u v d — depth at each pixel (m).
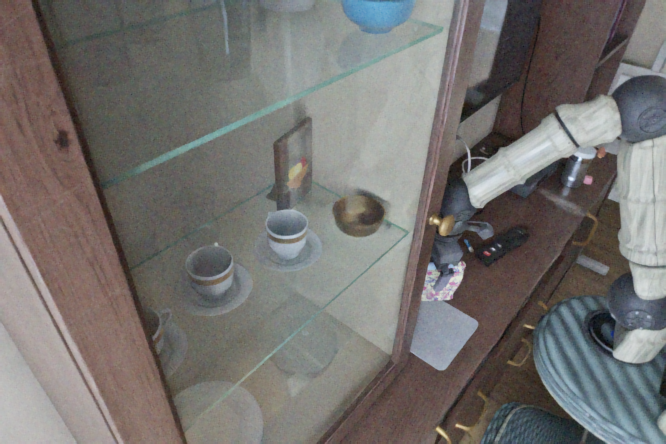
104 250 0.296
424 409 0.935
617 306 0.918
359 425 0.906
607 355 0.962
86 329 0.312
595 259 2.402
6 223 0.256
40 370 0.566
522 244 1.315
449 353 1.033
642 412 0.874
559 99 1.584
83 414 0.478
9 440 0.697
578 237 1.865
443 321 1.099
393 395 0.956
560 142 0.757
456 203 0.850
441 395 0.960
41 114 0.234
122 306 0.327
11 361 0.644
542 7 1.487
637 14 1.673
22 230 0.251
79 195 0.267
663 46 2.467
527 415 1.449
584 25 1.437
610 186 1.957
